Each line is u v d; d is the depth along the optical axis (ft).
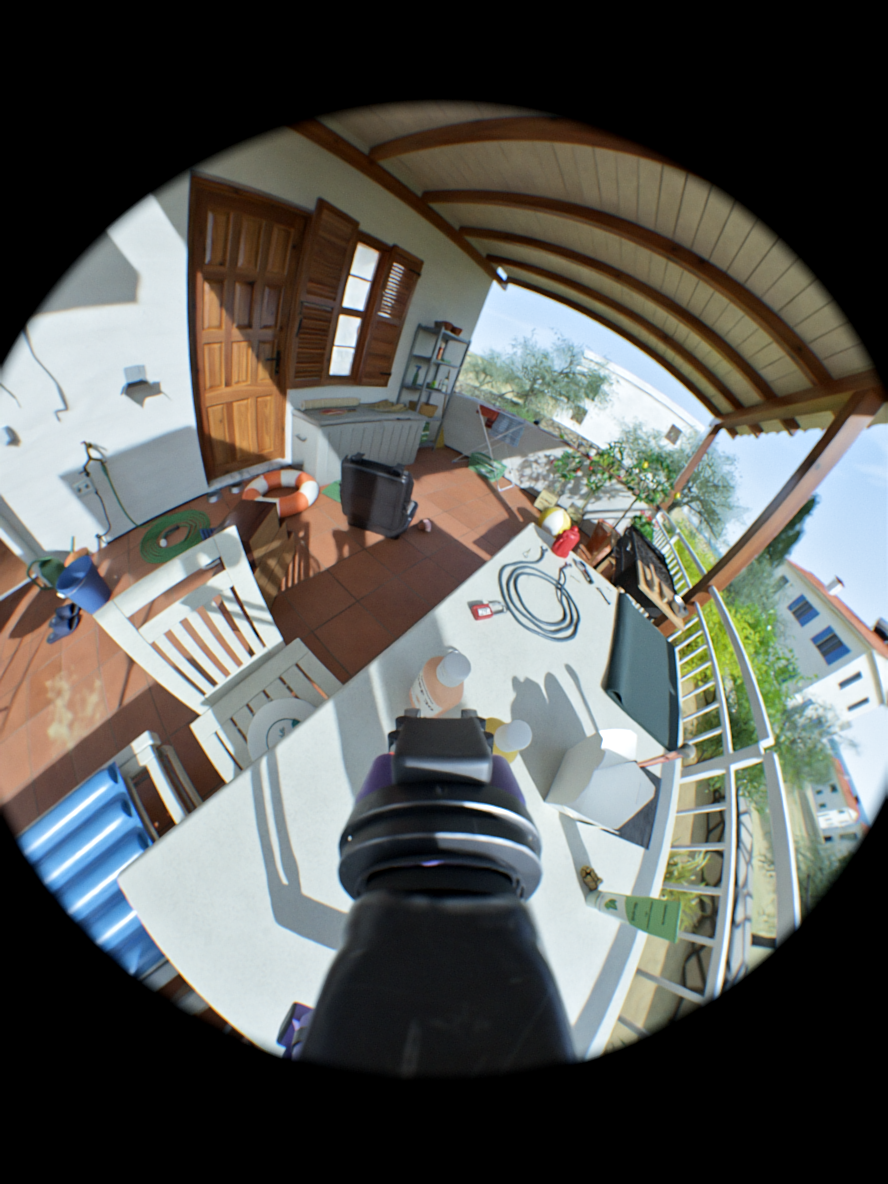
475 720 0.310
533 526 2.921
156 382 1.959
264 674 1.795
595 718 1.419
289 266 2.101
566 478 8.442
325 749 0.932
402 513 4.855
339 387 5.947
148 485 3.145
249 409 4.523
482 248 3.720
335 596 4.233
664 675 1.907
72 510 1.595
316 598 4.082
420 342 6.439
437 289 4.734
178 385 2.410
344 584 4.456
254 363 3.640
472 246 3.475
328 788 0.818
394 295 4.208
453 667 0.836
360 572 4.750
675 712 1.602
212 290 1.514
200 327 1.964
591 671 1.691
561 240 1.994
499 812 0.170
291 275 2.328
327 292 3.016
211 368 2.884
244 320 2.567
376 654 3.793
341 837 0.166
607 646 1.934
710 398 3.942
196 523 4.135
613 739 1.019
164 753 1.232
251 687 1.678
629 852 0.757
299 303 2.768
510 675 1.486
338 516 5.648
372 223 1.903
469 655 1.502
